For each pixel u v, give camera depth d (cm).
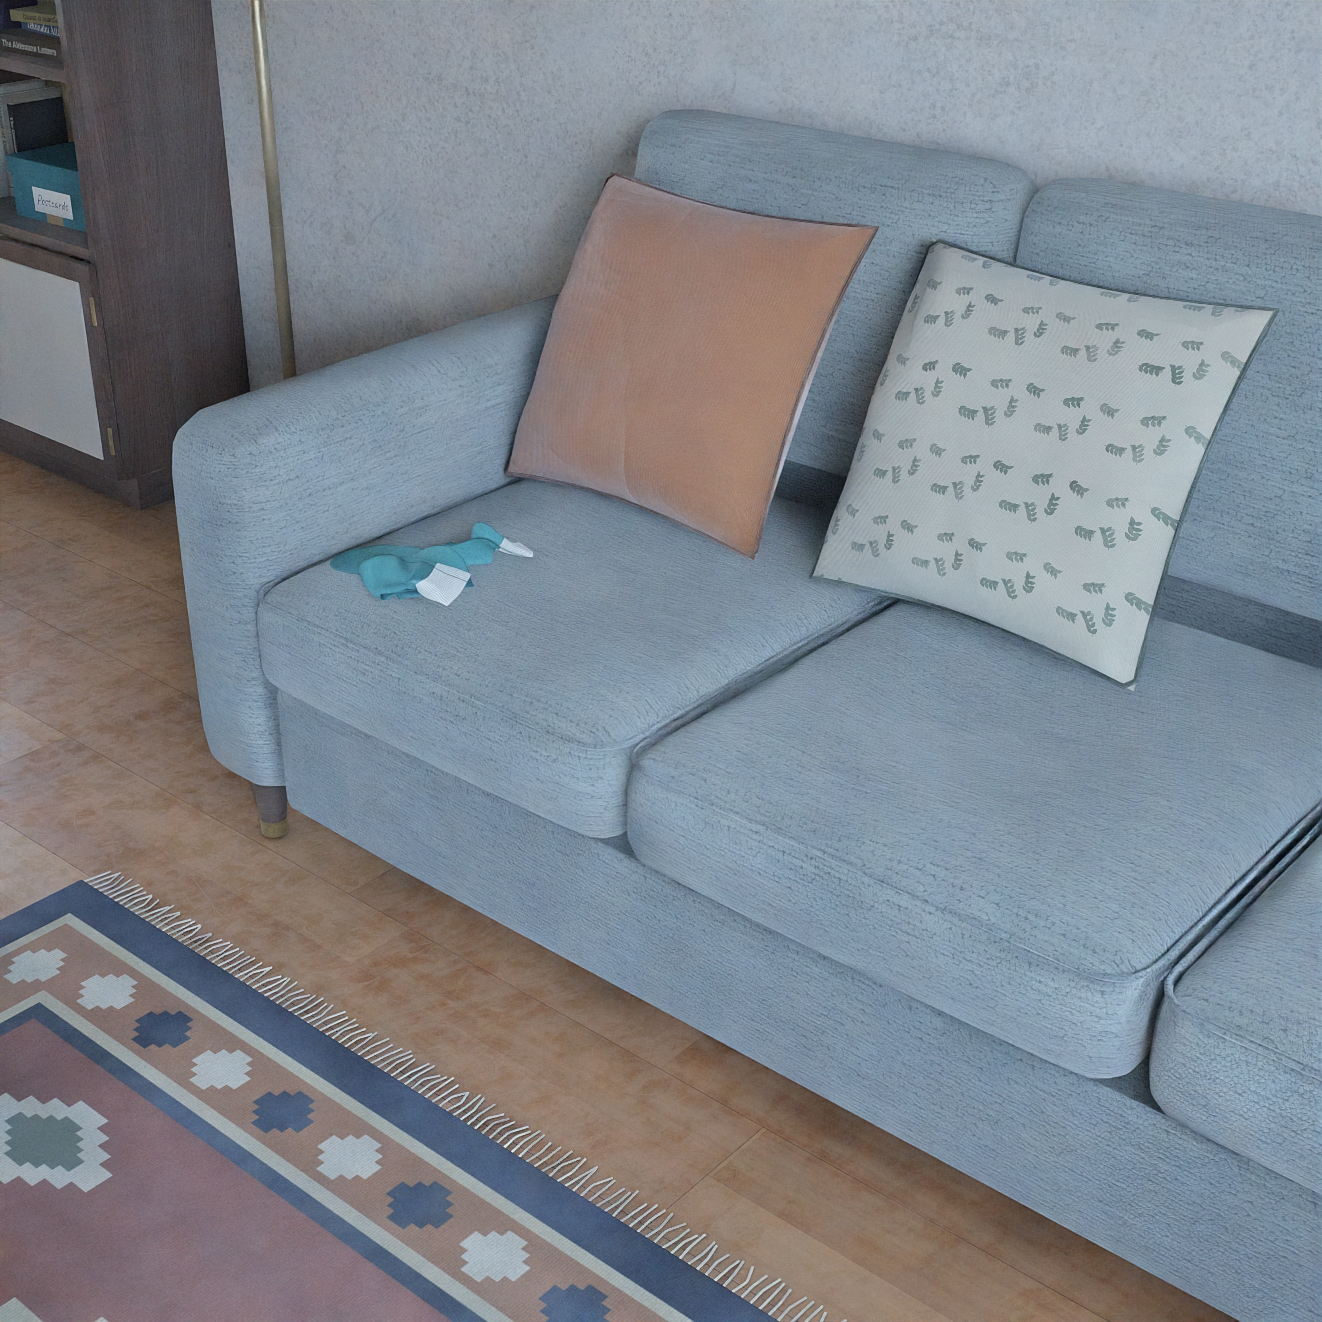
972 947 162.9
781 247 221.6
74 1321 175.5
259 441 218.6
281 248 292.7
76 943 228.3
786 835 174.5
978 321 202.9
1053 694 199.4
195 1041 211.9
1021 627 198.3
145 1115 200.9
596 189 286.0
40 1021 214.9
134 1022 214.9
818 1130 200.2
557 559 225.1
